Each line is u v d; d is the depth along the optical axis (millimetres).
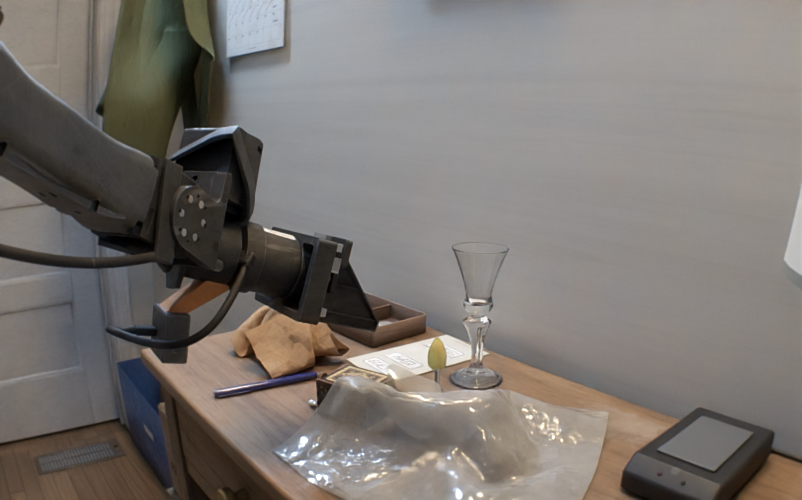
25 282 1932
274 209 1348
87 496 1713
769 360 582
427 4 907
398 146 1003
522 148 812
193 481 856
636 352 715
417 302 1017
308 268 545
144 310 2137
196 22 1366
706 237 629
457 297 944
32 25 1800
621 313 726
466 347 870
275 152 1315
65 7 1853
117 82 1344
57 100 329
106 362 2166
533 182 806
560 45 740
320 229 1213
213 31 1506
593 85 713
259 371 787
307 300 540
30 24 1795
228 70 1455
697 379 653
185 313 513
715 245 621
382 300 999
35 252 298
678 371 672
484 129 858
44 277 1977
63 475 1807
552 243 795
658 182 666
